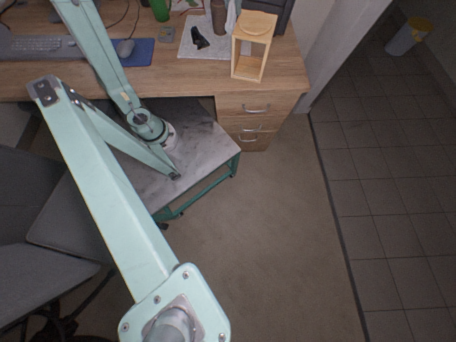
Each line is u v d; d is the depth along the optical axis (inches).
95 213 4.72
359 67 64.60
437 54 61.86
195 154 26.79
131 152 12.23
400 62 65.70
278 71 24.19
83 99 7.78
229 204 45.24
